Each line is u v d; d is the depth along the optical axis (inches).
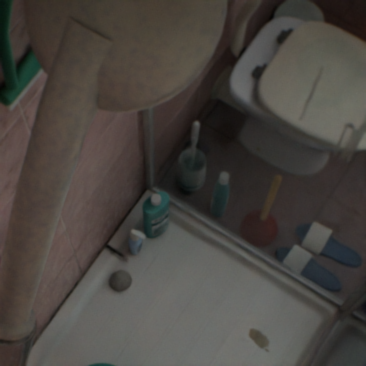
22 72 45.42
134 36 12.11
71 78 12.51
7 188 55.57
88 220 78.75
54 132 13.05
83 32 12.13
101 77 12.51
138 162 83.05
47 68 13.15
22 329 16.90
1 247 61.24
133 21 12.05
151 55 12.16
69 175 13.94
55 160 13.45
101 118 64.73
